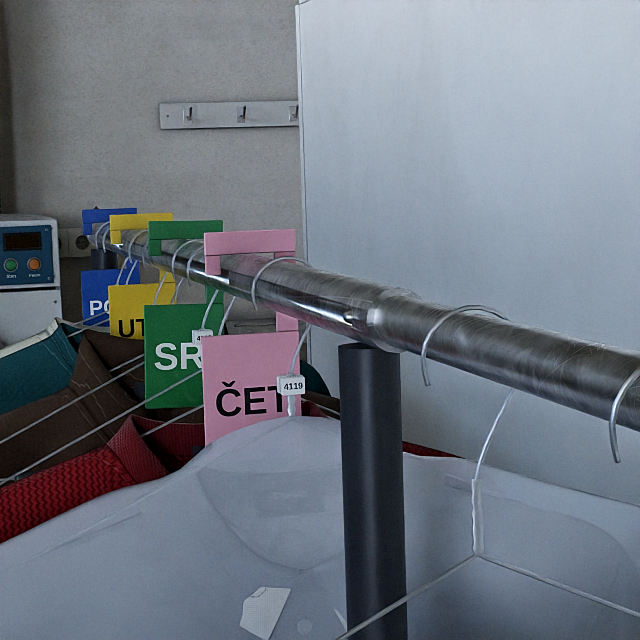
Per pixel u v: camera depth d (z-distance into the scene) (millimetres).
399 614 778
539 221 1427
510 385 572
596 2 1283
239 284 1000
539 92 1409
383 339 718
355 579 775
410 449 1203
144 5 4095
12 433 1426
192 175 4171
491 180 1538
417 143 1755
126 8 4082
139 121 4119
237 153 4199
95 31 4066
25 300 3252
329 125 2116
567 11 1339
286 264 925
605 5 1267
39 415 1435
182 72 4138
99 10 4064
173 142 4149
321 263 2201
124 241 1537
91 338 1465
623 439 1282
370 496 766
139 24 4096
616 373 478
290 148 4238
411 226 1794
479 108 1559
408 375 1838
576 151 1338
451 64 1631
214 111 4154
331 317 783
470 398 1635
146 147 4131
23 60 4023
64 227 4091
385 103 1863
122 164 4117
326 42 2106
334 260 2132
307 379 1714
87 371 1453
